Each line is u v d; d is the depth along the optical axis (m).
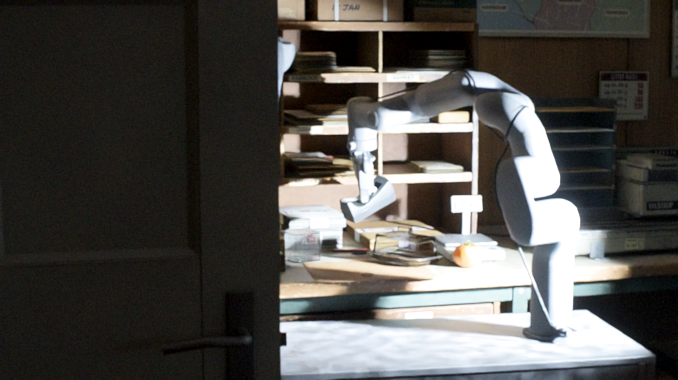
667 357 3.260
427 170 3.093
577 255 2.958
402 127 3.064
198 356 1.548
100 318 1.504
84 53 1.466
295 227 3.026
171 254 1.525
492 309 2.798
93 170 1.488
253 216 1.545
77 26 1.460
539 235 2.375
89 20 1.463
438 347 2.395
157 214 1.519
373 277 2.681
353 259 2.913
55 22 1.451
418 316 2.752
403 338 2.470
